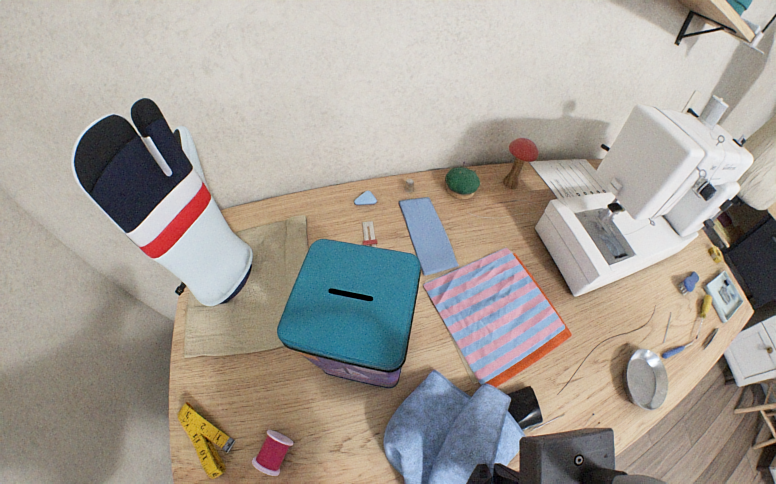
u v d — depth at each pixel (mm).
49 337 312
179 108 315
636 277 407
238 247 357
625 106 498
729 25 190
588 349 338
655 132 202
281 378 318
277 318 364
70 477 232
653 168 218
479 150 556
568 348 341
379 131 466
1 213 221
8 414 166
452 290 392
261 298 380
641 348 330
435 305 379
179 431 260
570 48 367
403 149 514
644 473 678
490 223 470
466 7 300
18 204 262
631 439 253
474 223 469
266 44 289
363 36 318
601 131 564
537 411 278
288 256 420
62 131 234
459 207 490
